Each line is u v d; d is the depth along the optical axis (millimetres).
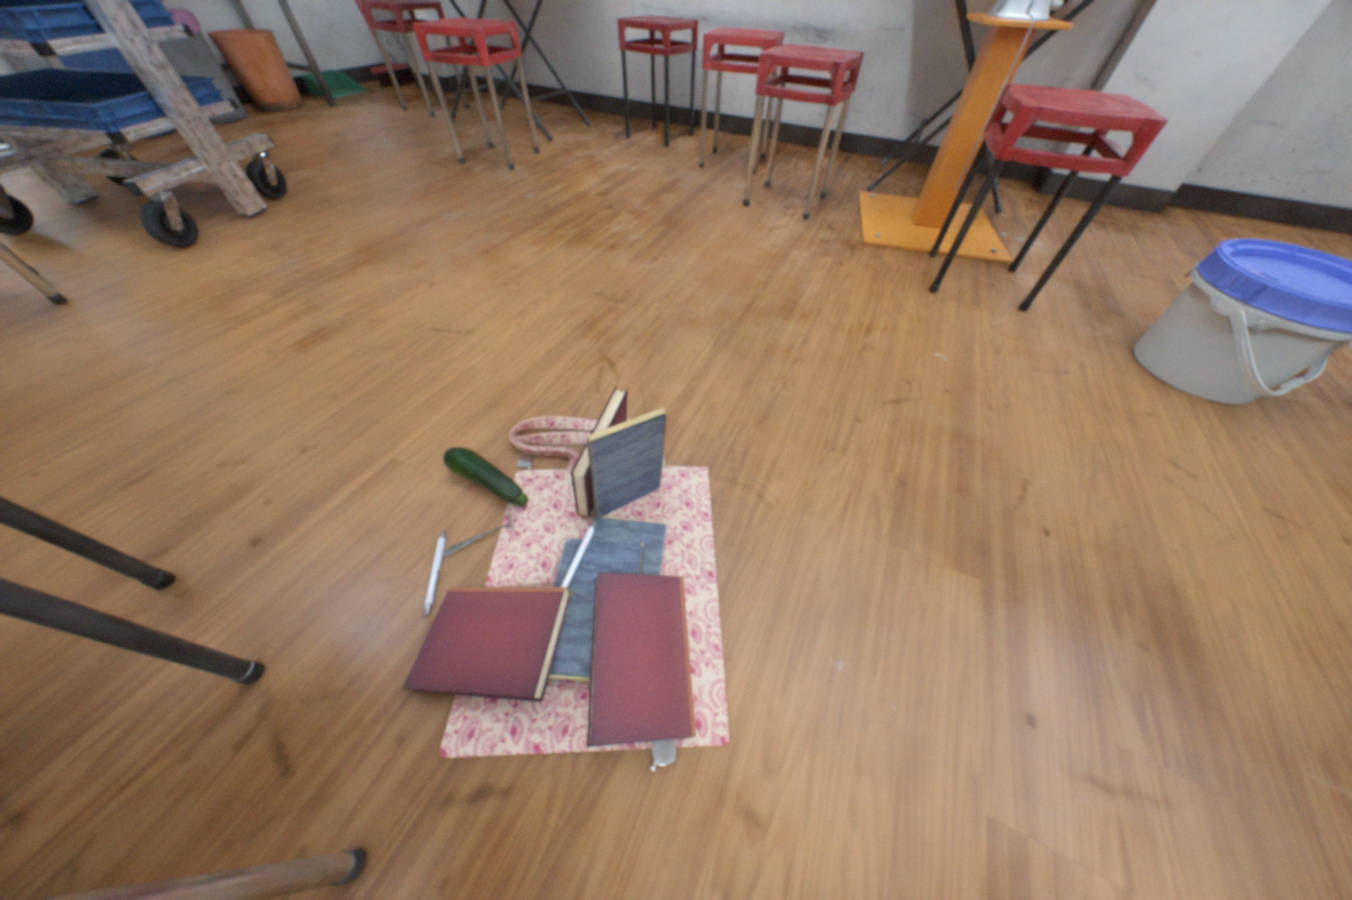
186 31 1294
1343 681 606
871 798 506
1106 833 491
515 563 676
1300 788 524
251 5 2417
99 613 409
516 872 457
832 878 461
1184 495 816
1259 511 796
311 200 1618
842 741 542
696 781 511
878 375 1027
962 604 663
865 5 1860
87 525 708
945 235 1546
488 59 1622
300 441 840
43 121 1168
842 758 530
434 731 536
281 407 899
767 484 804
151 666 575
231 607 628
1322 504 811
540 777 510
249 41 2205
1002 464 854
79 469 781
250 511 734
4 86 1319
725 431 891
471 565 682
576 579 632
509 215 1580
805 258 1421
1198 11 1431
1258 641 639
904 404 962
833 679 589
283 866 365
